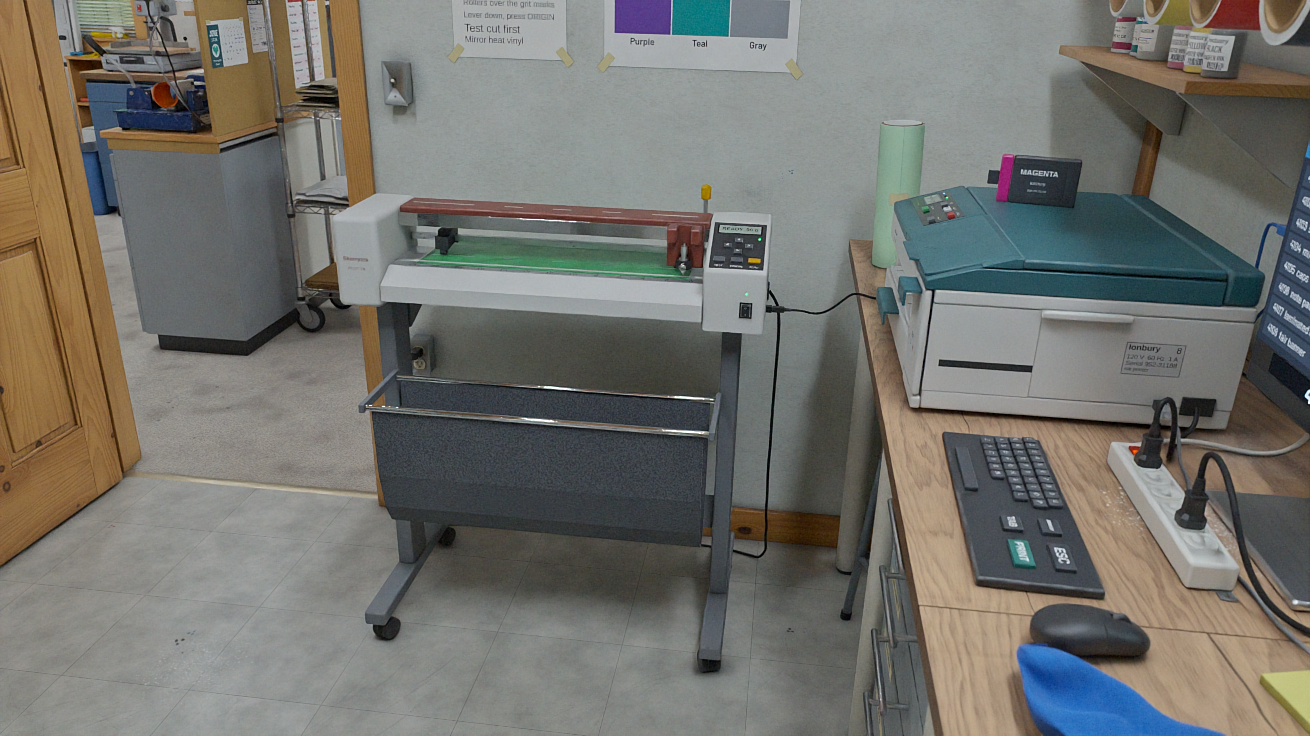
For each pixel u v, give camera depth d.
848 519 2.555
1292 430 1.408
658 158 2.416
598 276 2.079
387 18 2.376
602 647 2.317
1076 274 1.329
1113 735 0.796
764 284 1.978
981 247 1.418
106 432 2.897
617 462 2.041
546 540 2.742
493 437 2.056
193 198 3.722
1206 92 1.442
